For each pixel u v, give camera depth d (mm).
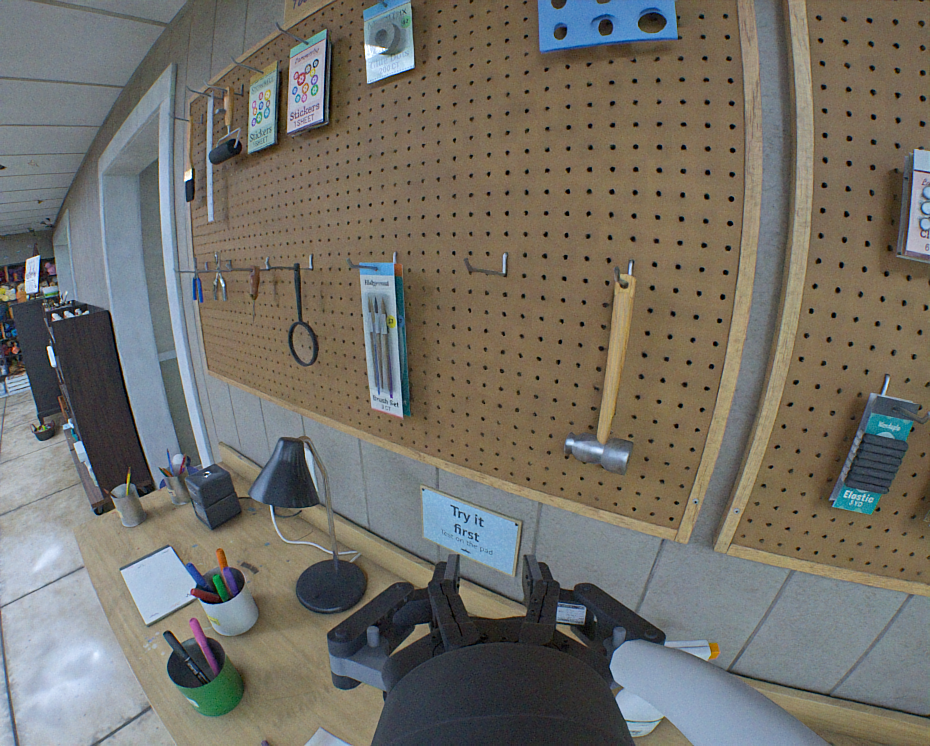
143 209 1915
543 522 572
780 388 328
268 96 597
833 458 307
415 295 562
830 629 342
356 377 679
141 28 812
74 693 892
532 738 58
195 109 806
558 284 443
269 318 793
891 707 285
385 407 608
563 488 533
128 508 807
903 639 277
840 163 241
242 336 883
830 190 254
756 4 242
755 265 316
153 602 605
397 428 655
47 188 2248
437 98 455
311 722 446
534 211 434
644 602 505
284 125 626
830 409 302
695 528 440
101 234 1791
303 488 568
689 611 466
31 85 867
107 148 1413
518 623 143
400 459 710
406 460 702
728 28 255
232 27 688
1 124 1032
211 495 848
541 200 426
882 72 187
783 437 338
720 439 376
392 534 792
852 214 248
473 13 390
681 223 350
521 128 411
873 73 192
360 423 713
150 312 2106
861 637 315
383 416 667
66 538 1696
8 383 3906
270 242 728
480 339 522
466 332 531
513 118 412
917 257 203
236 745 386
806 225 276
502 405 530
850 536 303
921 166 176
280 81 605
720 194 319
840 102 221
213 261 890
